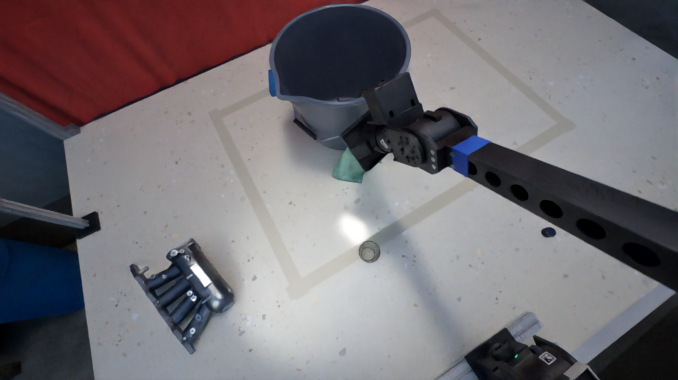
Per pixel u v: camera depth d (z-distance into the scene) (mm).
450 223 654
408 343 558
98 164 794
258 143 787
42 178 1070
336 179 722
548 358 368
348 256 637
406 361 545
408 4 997
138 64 808
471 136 284
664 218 158
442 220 658
